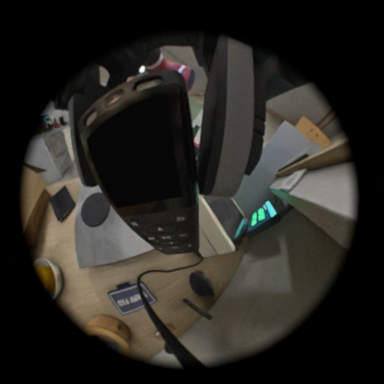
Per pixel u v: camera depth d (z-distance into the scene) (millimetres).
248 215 533
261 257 211
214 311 75
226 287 169
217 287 164
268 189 390
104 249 82
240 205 579
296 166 71
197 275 163
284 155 228
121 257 99
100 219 106
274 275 75
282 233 199
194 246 53
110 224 124
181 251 58
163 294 102
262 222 221
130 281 89
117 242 113
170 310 66
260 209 352
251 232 247
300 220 116
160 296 94
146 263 149
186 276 170
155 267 154
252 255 280
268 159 341
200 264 216
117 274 82
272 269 103
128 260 127
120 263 108
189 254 226
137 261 140
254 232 237
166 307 71
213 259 248
